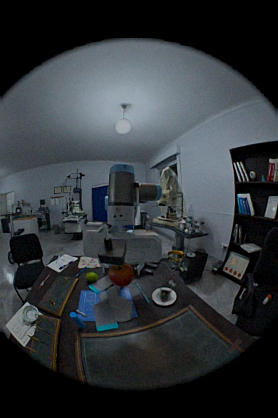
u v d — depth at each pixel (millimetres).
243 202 840
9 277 580
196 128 1540
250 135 493
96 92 749
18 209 2906
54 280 386
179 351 77
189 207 2269
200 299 289
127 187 213
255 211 761
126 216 215
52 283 358
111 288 415
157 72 373
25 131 872
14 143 944
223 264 1093
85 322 203
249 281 248
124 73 422
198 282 1114
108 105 1131
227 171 1195
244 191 928
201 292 908
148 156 3783
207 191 1719
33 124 846
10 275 633
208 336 92
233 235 1017
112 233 246
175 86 593
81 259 662
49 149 2158
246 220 925
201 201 1900
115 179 209
